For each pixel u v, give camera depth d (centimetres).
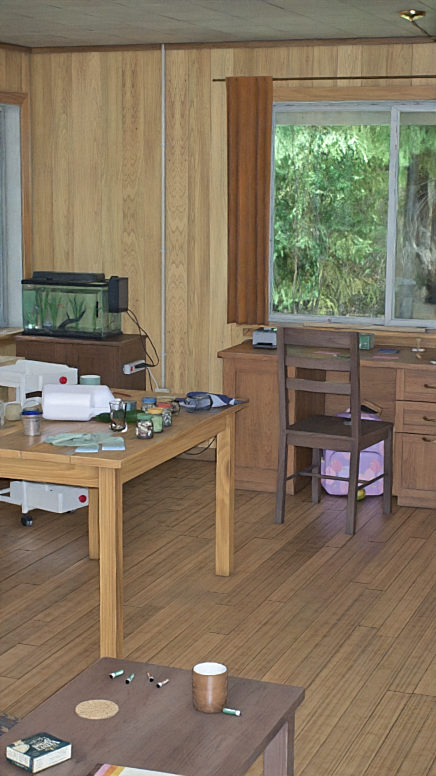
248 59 711.5
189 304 746.2
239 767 276.2
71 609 501.5
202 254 738.7
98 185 755.4
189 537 600.2
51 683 429.6
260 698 312.1
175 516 635.6
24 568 552.1
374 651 460.2
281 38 692.9
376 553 577.2
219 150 725.5
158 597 516.1
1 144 755.3
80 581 535.3
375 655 456.5
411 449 648.1
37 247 776.0
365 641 470.1
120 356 725.4
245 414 677.4
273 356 663.5
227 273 727.0
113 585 437.9
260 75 710.4
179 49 723.3
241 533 607.2
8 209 763.3
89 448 440.0
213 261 736.9
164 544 588.5
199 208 735.1
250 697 312.6
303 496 676.3
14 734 291.2
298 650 460.8
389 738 390.2
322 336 597.0
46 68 756.0
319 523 625.3
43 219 771.7
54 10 574.5
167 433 467.5
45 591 522.5
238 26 634.3
